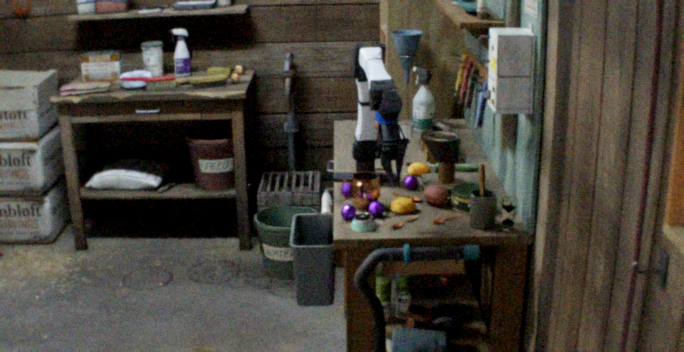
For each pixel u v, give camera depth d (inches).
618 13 57.81
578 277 69.53
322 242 99.66
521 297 89.43
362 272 84.47
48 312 140.85
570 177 72.18
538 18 79.87
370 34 172.00
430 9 127.75
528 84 82.52
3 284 151.05
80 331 134.65
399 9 127.75
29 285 151.03
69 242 171.04
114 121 158.30
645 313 52.97
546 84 80.28
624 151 57.61
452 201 96.01
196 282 153.11
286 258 151.93
